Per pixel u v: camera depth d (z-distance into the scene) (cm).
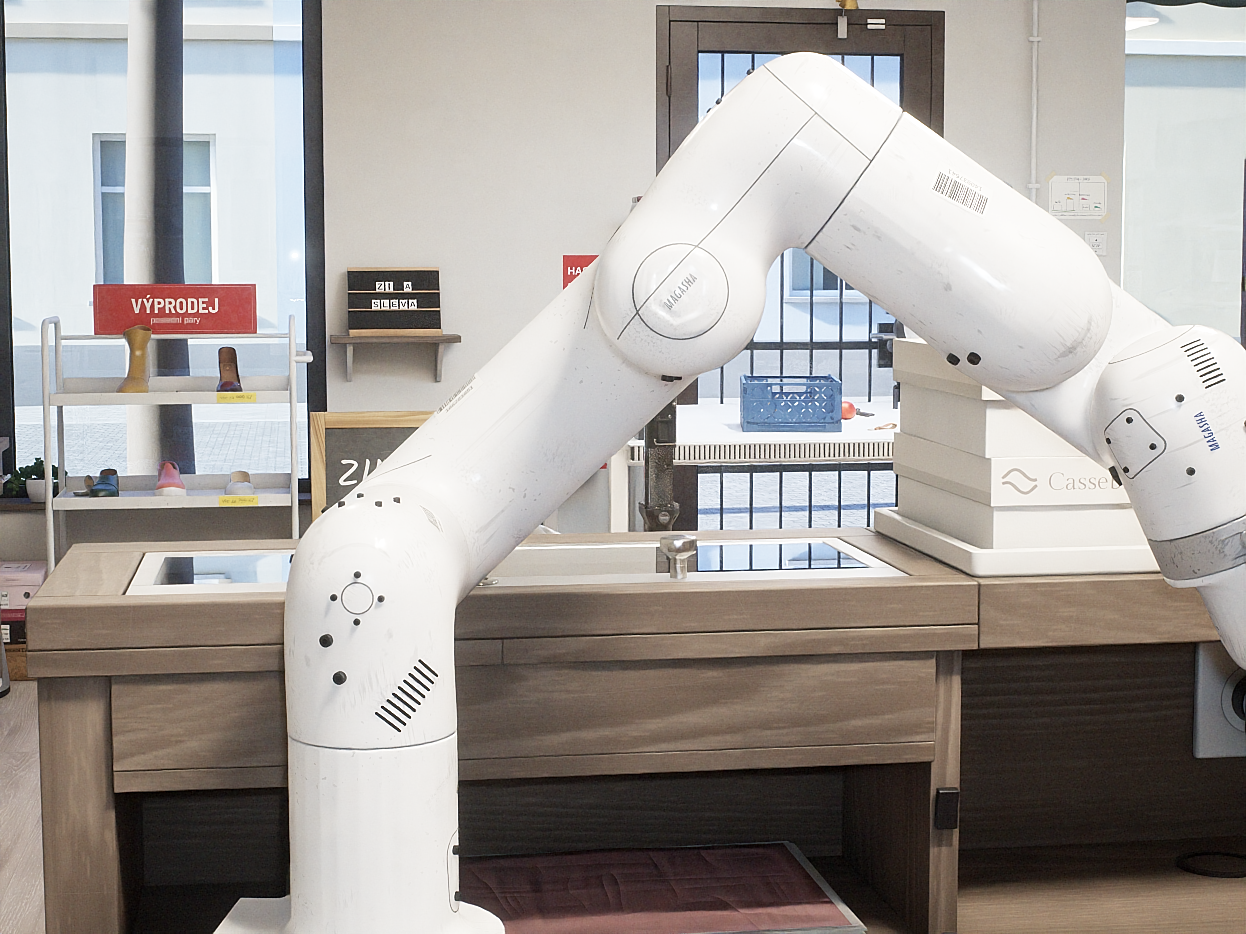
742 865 137.5
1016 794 147.4
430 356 709.5
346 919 98.0
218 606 116.2
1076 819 148.3
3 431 706.6
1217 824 150.0
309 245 716.5
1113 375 97.4
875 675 122.9
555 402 108.5
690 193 95.2
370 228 702.3
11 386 707.4
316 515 672.5
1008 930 129.1
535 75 705.9
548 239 711.9
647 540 141.2
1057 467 125.4
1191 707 148.8
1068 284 94.6
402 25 697.6
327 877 98.2
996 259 94.5
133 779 116.8
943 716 124.6
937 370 133.2
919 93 727.1
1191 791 149.5
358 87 697.3
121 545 138.8
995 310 94.7
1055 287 94.4
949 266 94.7
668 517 280.4
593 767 120.8
